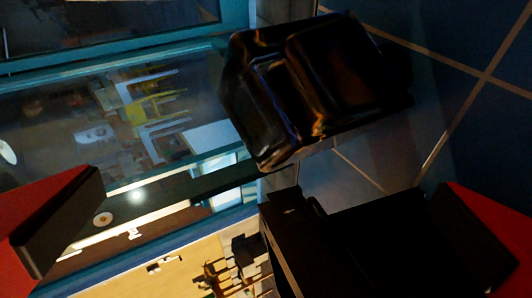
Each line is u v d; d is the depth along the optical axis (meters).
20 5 7.826
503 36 0.099
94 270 2.825
